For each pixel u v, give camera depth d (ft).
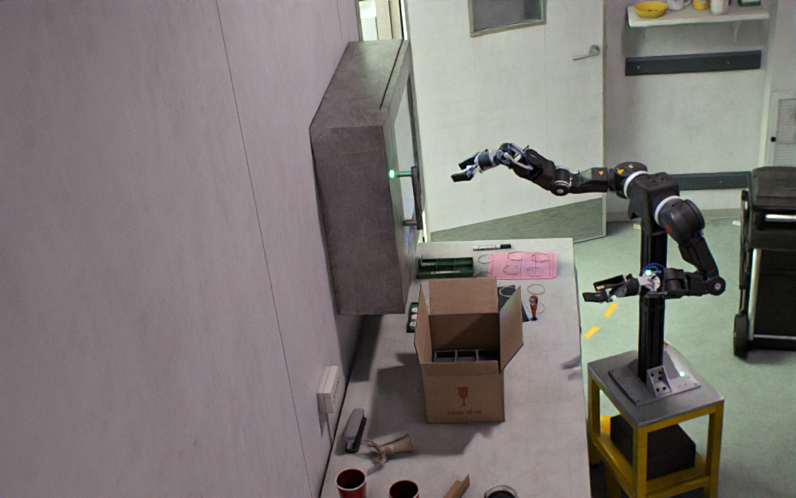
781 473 11.992
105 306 4.695
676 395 11.026
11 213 3.896
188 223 5.811
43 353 4.109
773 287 13.557
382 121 8.817
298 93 8.507
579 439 9.000
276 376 7.567
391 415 9.553
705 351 14.163
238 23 6.884
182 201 5.726
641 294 9.705
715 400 10.890
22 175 3.986
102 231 4.687
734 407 13.088
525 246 12.003
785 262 13.317
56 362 4.215
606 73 16.262
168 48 5.582
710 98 16.273
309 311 8.664
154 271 5.290
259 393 7.116
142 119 5.192
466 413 9.286
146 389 5.140
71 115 4.414
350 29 10.901
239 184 6.798
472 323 9.950
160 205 5.399
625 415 10.977
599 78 15.702
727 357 13.996
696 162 16.860
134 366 5.000
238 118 6.820
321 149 8.930
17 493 3.879
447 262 11.849
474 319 9.925
